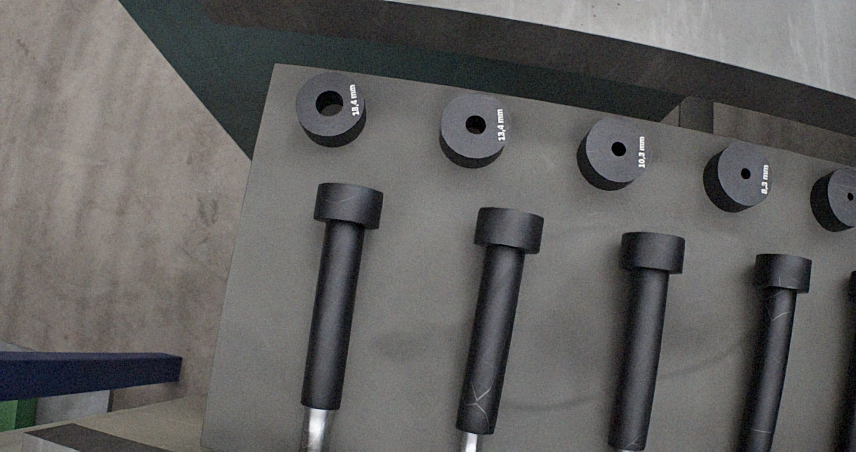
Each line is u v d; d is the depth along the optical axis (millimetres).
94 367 837
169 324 1224
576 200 422
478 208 421
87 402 980
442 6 373
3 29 1359
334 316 380
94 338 1217
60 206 1271
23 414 928
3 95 1324
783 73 367
